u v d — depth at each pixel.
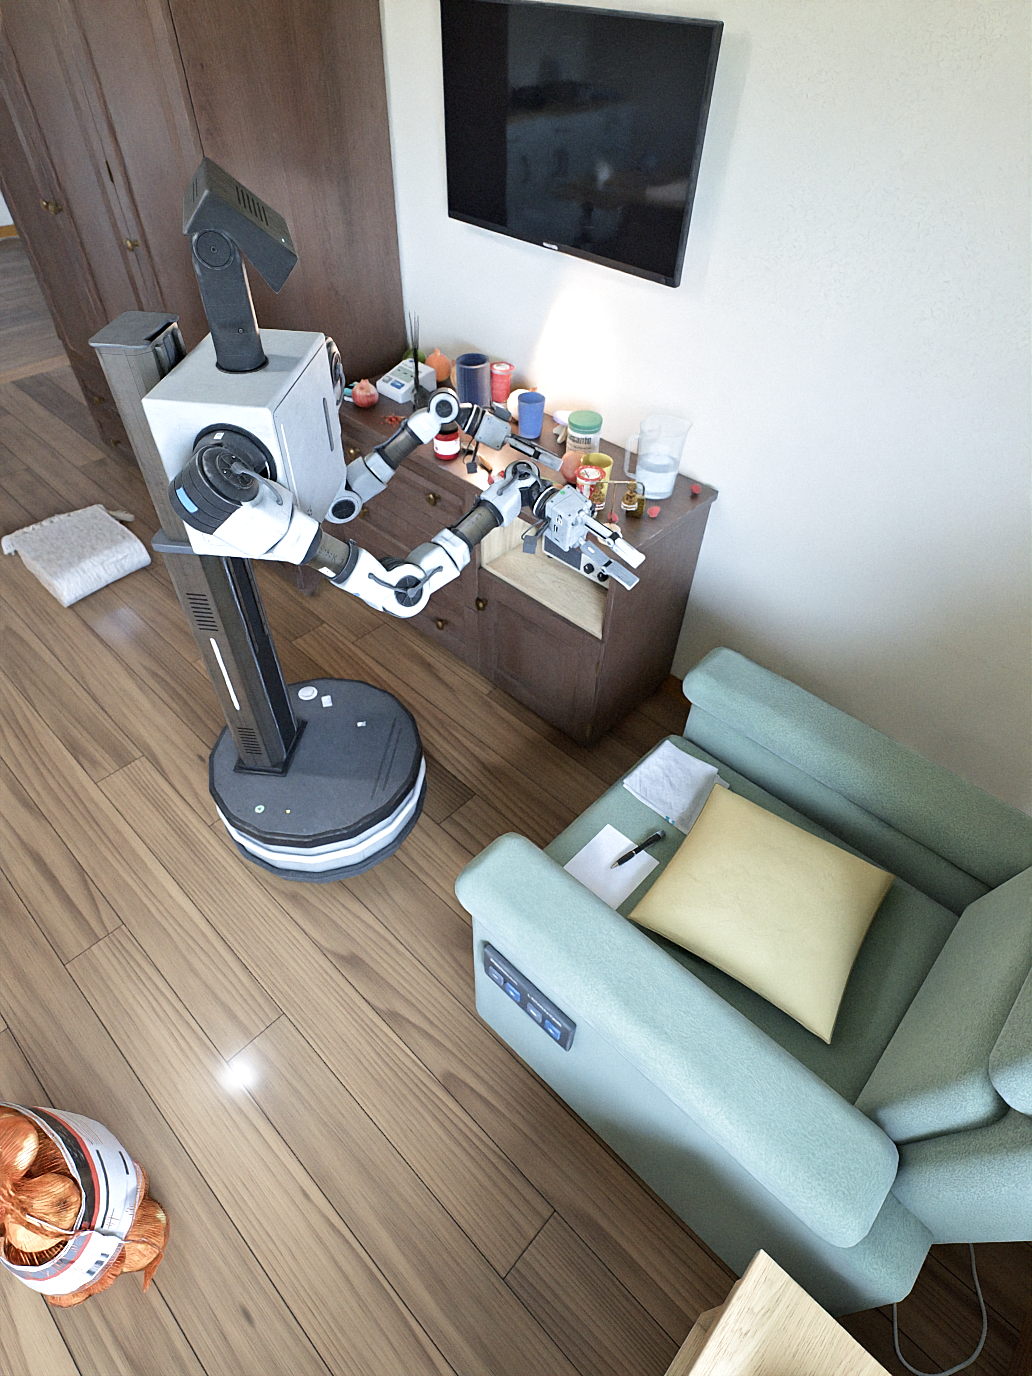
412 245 2.163
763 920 1.235
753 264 1.528
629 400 1.917
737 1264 1.251
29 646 2.463
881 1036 1.210
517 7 1.519
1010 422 1.359
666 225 1.539
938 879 1.385
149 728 2.232
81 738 2.198
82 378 3.028
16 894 1.849
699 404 1.782
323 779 1.799
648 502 1.806
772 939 1.218
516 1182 1.456
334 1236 1.389
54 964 1.730
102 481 3.175
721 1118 0.982
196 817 2.019
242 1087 1.560
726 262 1.564
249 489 1.053
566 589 1.975
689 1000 1.078
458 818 2.039
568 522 1.287
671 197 1.502
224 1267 1.353
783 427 1.666
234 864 1.923
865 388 1.502
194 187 1.008
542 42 1.521
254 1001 1.684
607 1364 1.276
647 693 2.268
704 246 1.578
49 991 1.687
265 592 2.690
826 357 1.523
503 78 1.621
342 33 1.777
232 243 1.021
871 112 1.265
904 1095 0.967
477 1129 1.518
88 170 2.074
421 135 1.938
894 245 1.341
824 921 1.244
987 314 1.299
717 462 1.831
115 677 2.375
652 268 1.610
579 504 1.294
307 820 1.716
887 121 1.256
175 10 1.525
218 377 1.125
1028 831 1.298
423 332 2.323
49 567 2.579
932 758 1.844
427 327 2.299
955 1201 0.886
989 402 1.365
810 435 1.632
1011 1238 0.856
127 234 2.108
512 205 1.773
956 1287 1.362
